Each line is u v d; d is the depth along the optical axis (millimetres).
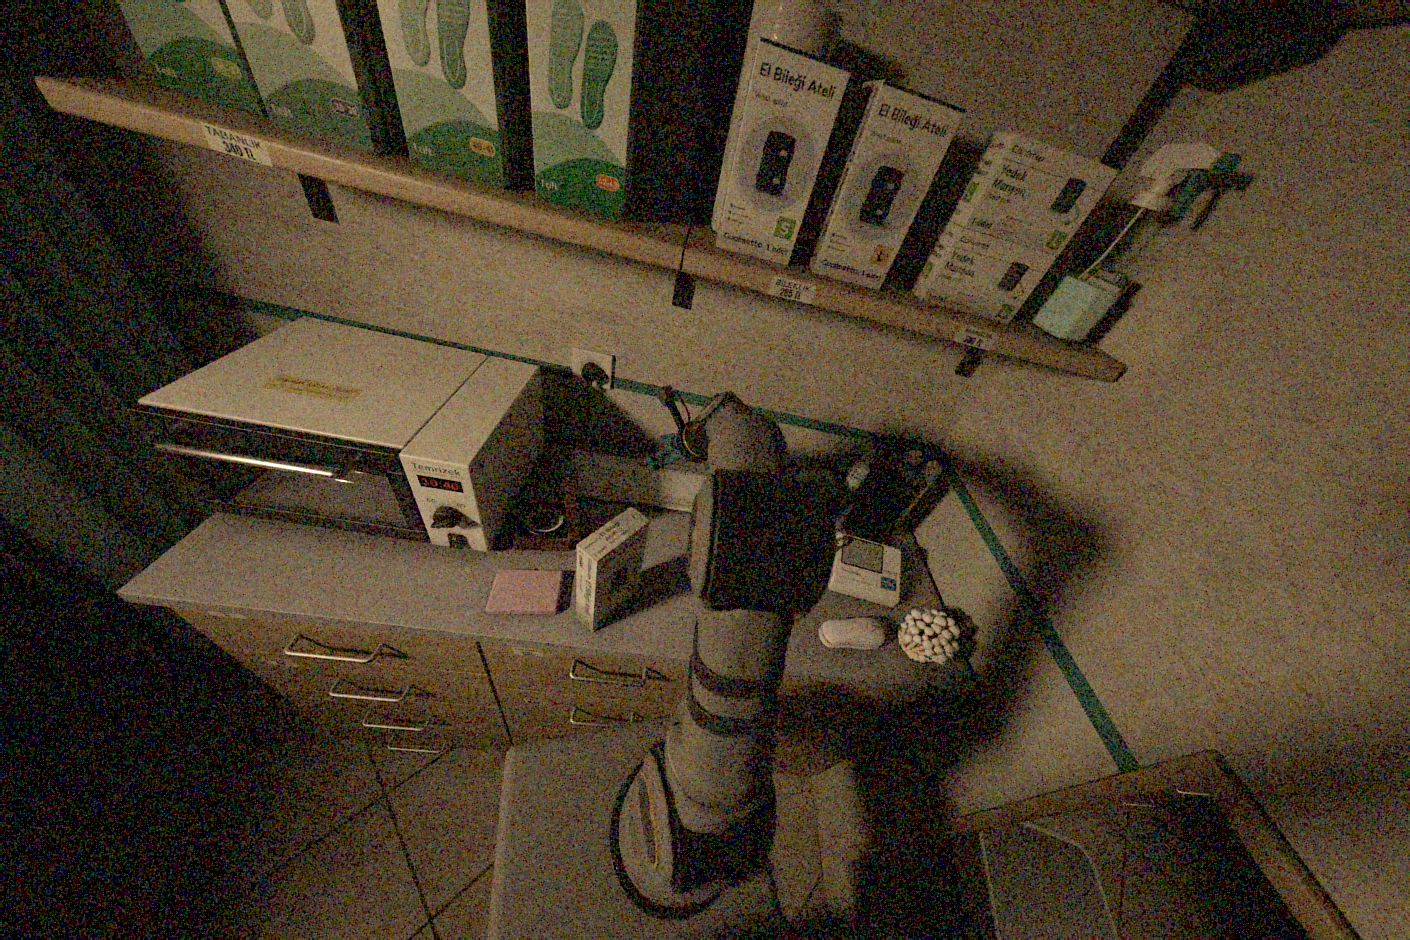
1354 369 423
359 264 762
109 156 658
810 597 240
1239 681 462
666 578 789
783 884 1153
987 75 582
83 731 1052
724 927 419
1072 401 714
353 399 628
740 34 558
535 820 443
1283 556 447
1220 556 496
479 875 1033
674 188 677
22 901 857
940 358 872
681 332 841
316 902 944
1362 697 384
